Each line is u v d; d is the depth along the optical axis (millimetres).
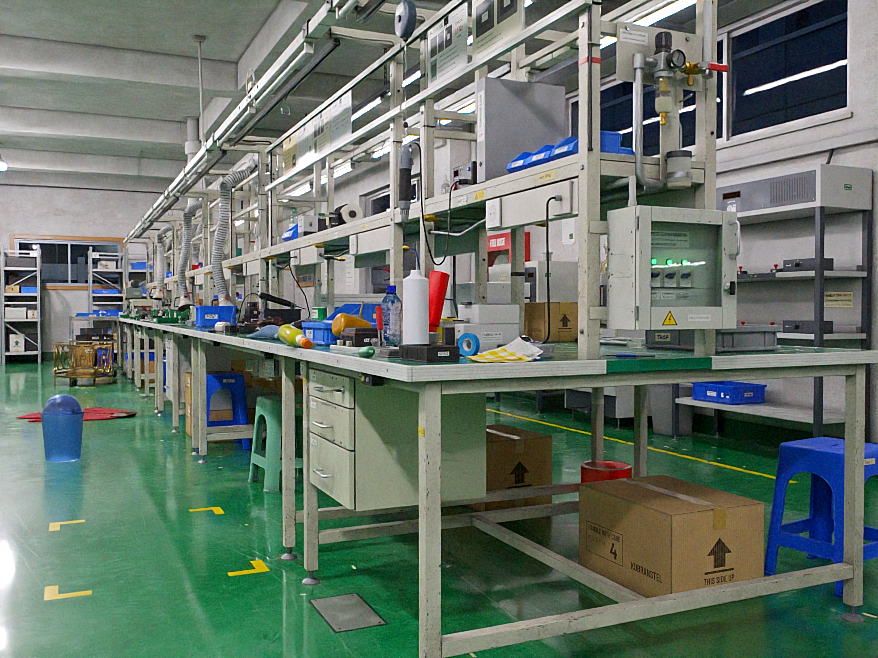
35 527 3488
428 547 1850
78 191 15246
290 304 4761
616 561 2756
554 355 2075
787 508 3814
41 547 3195
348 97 3646
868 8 4828
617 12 2514
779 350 2462
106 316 11045
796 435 5322
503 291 3930
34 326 14983
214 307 5773
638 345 2804
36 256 14933
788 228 5318
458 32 2628
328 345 2782
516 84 2529
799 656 2189
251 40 7755
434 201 2841
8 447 5504
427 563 1849
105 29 7440
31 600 2613
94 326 15402
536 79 7311
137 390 9309
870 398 4842
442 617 2472
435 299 2849
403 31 2441
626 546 2706
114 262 14853
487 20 2448
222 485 4322
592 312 2017
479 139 2519
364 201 13253
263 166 5370
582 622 2027
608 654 2205
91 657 2186
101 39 7716
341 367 2216
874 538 2877
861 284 4833
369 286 13272
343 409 2388
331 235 3943
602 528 2827
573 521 3587
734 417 5832
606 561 2808
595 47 2011
